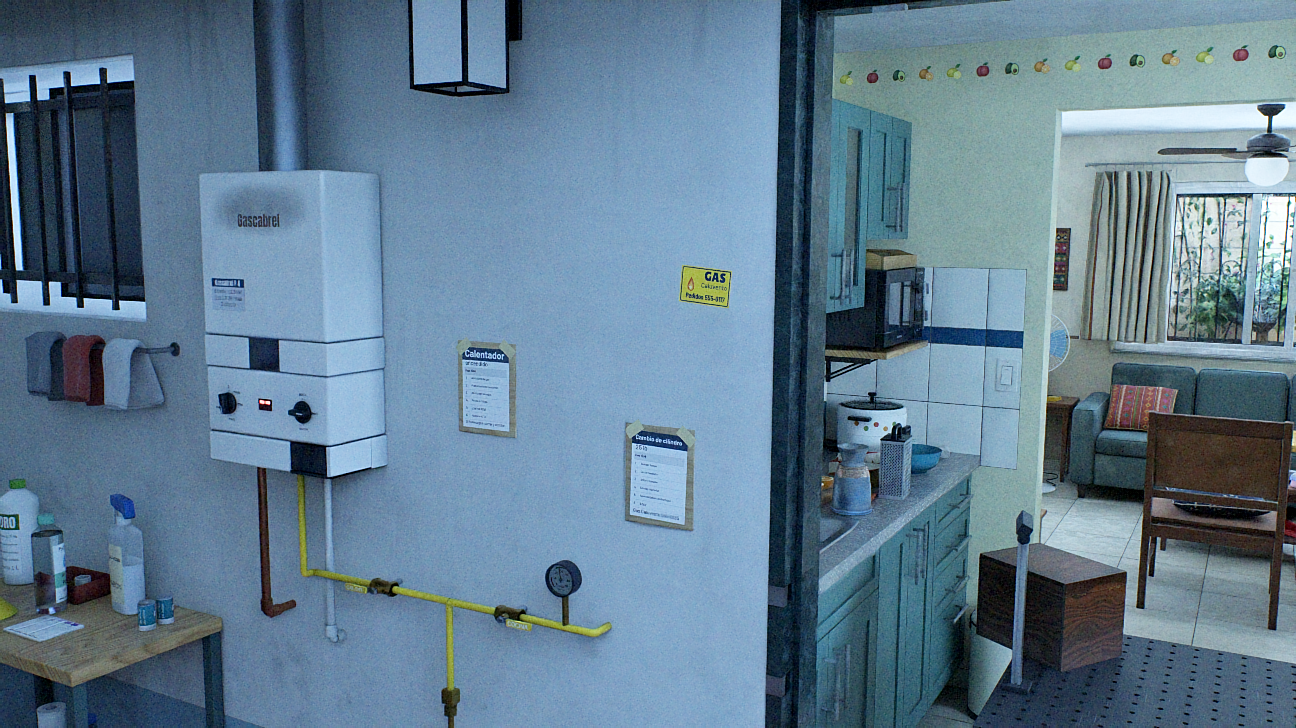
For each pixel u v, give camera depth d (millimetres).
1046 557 2698
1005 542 3970
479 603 2048
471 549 2044
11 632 2302
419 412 2071
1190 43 3510
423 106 1988
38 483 2709
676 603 1836
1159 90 3568
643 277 1800
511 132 1899
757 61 1662
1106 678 2486
